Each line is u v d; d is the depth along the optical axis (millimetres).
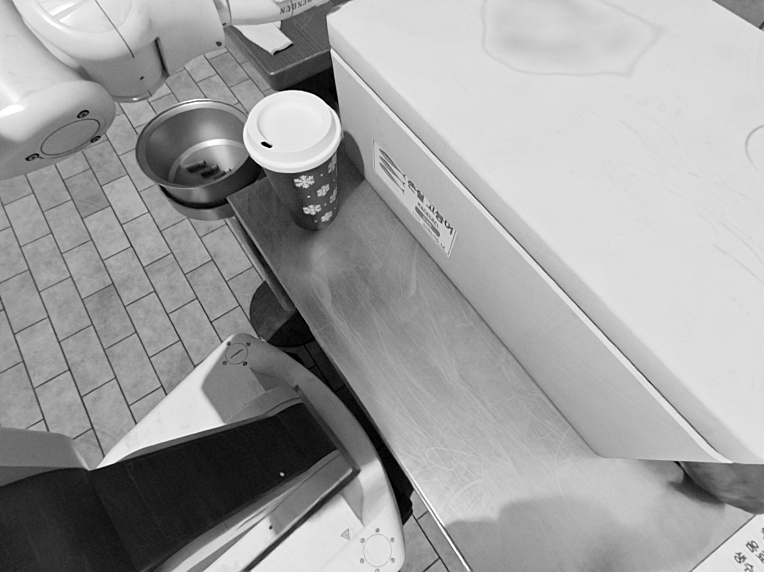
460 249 410
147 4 273
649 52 365
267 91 1630
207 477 478
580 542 374
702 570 366
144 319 1235
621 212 294
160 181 583
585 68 356
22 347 1196
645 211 295
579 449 406
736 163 314
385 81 352
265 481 545
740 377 246
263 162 377
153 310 1247
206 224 1374
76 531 323
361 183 537
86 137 313
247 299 1265
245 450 561
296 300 468
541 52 364
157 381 1160
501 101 338
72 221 1373
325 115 385
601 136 324
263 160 377
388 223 512
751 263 278
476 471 397
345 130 500
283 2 339
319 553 674
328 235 504
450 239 416
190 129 671
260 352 811
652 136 324
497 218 321
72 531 321
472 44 367
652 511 385
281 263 488
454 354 445
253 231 505
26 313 1239
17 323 1226
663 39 372
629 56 362
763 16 472
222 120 664
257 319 1221
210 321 1234
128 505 386
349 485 741
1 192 1416
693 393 245
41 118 262
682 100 341
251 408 681
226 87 1637
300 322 1210
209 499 457
